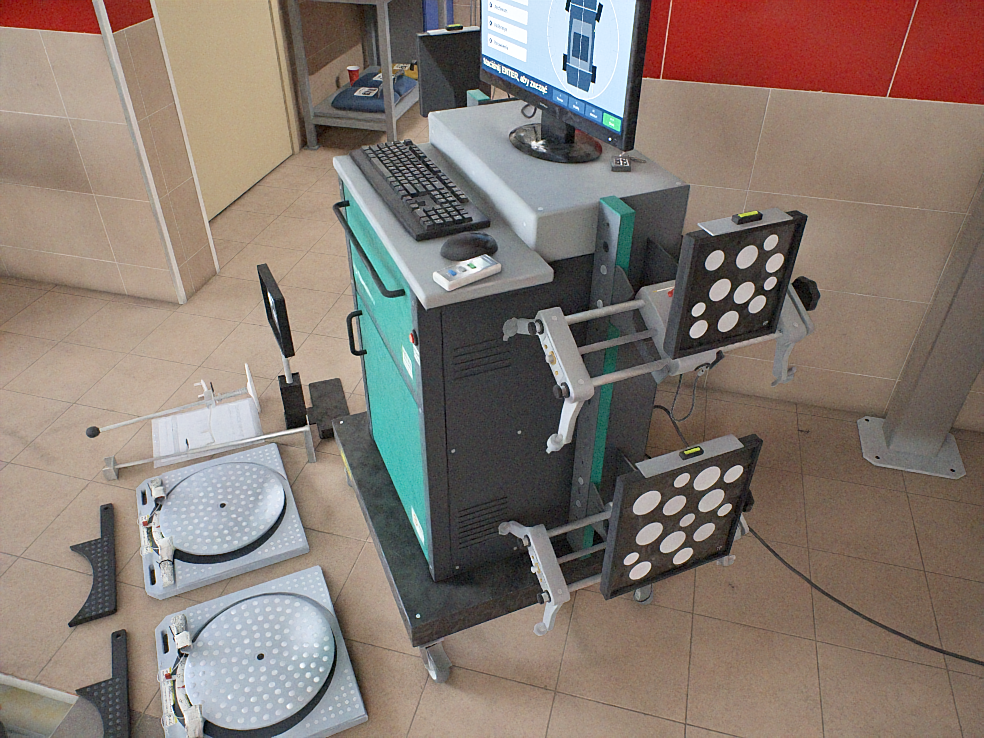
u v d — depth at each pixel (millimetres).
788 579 2074
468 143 1589
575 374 1242
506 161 1513
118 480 2365
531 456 1686
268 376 2785
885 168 2142
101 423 2577
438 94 1997
